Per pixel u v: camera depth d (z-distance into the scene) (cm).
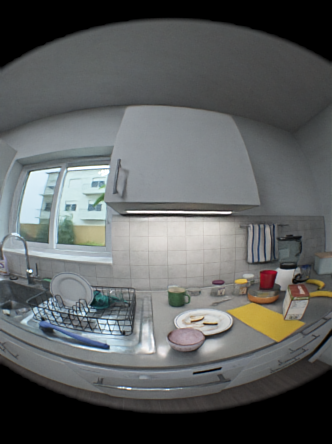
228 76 59.4
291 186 103.5
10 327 14.1
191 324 39.4
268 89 64.2
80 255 88.7
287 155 111.3
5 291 45.6
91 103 90.1
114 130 93.6
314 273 70.5
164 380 15.8
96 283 73.5
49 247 86.8
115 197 51.7
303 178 108.5
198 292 69.6
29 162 91.6
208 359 18.6
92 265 75.4
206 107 107.1
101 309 46.1
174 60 45.1
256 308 45.5
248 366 20.1
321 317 22.9
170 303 57.6
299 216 98.3
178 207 63.6
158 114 61.9
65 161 98.9
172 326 38.9
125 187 52.8
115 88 75.4
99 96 82.5
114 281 75.2
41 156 87.5
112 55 31.9
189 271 81.3
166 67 53.9
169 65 51.4
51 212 91.6
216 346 24.7
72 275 48.6
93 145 89.4
